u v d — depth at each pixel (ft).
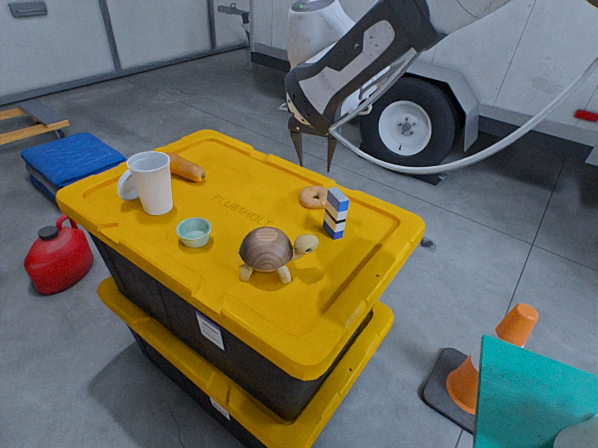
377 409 4.116
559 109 6.424
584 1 5.611
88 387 4.109
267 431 2.750
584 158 6.546
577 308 5.443
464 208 7.262
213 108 10.295
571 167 8.873
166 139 8.715
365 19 1.366
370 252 2.723
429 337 4.891
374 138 8.020
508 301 5.464
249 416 2.825
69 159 6.468
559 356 4.791
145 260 2.480
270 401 2.756
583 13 5.680
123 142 8.474
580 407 1.854
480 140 9.743
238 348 2.576
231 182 3.331
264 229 2.421
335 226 2.723
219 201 3.095
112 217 2.851
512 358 2.046
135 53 11.866
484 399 1.855
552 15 5.900
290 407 2.625
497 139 9.856
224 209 3.016
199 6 12.998
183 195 3.131
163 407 3.992
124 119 9.405
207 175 3.396
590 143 6.384
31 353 4.378
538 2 5.926
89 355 4.402
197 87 11.473
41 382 4.121
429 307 5.284
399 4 1.265
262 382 2.669
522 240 6.598
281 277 2.418
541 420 1.792
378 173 8.103
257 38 9.467
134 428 3.813
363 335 3.449
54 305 4.920
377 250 2.745
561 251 6.428
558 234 6.798
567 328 5.148
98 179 3.150
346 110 1.848
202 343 3.018
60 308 4.889
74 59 10.533
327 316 2.192
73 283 5.167
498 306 5.378
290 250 2.407
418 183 7.882
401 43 1.336
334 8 1.832
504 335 3.510
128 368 4.307
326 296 2.374
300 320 2.218
